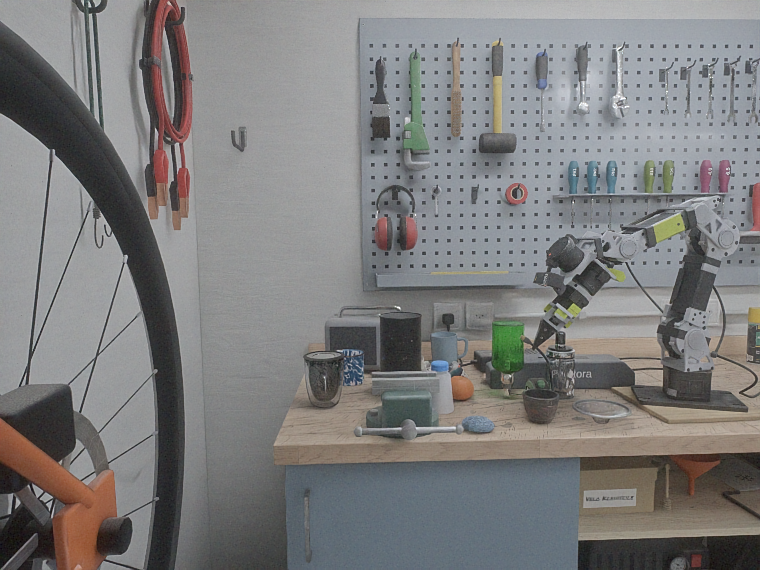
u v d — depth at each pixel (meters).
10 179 0.759
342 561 1.067
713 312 1.660
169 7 1.218
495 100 1.530
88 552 0.314
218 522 1.673
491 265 1.613
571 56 1.566
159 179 1.171
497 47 1.516
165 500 0.607
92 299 0.982
